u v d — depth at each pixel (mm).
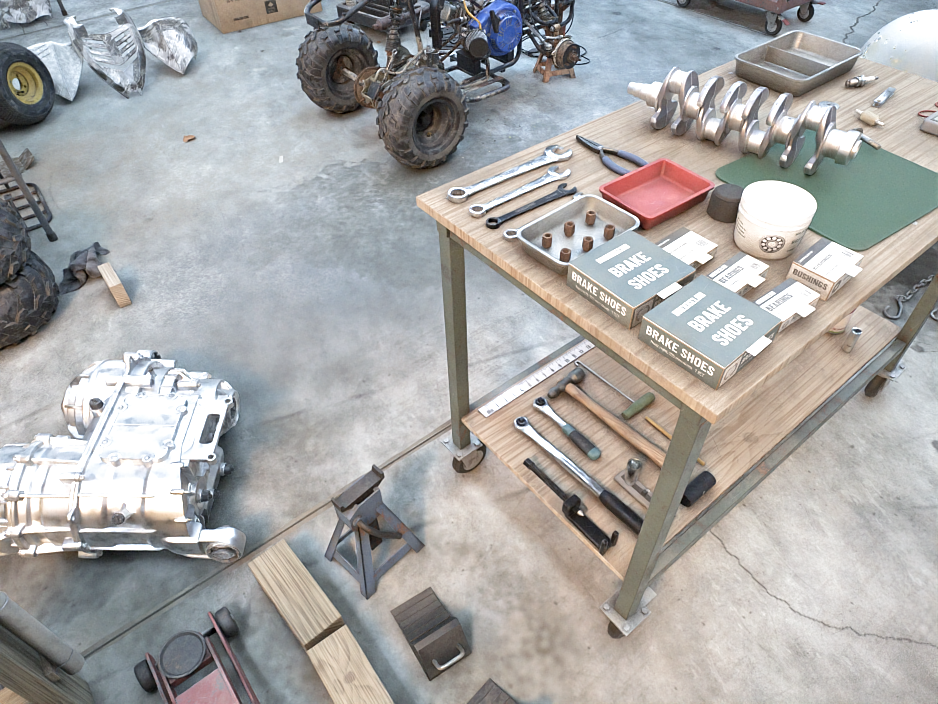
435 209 1041
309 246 2317
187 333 2010
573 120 2961
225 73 3401
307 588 1338
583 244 944
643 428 1419
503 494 1590
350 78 2982
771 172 1097
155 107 3132
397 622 1368
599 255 884
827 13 3891
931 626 1348
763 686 1273
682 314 799
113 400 1479
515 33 2837
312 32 2807
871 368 1552
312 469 1650
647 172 1072
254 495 1599
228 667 1315
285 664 1318
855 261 876
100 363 1580
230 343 1976
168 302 2115
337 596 1416
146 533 1347
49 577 1456
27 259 1995
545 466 1354
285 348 1957
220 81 3330
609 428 1421
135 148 2847
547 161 1129
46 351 1965
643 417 1441
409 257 2261
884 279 903
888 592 1400
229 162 2746
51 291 2014
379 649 1336
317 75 2808
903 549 1470
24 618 1026
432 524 1535
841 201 1033
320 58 2775
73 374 1896
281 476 1636
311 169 2693
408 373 1877
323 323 2032
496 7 2765
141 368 1575
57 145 2881
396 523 1403
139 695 1280
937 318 1991
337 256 2272
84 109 3132
